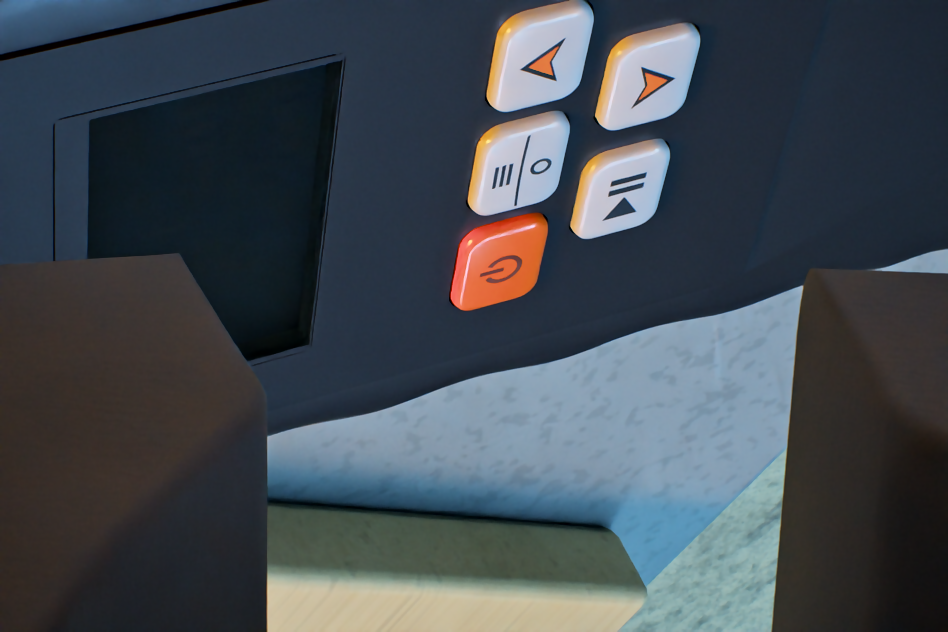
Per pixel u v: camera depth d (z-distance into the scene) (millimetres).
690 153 229
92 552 67
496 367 243
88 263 103
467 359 240
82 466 75
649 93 218
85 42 187
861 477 89
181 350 88
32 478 74
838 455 95
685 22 214
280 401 232
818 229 247
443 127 212
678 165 229
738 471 348
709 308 250
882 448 84
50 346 89
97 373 85
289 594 300
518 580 323
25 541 68
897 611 84
